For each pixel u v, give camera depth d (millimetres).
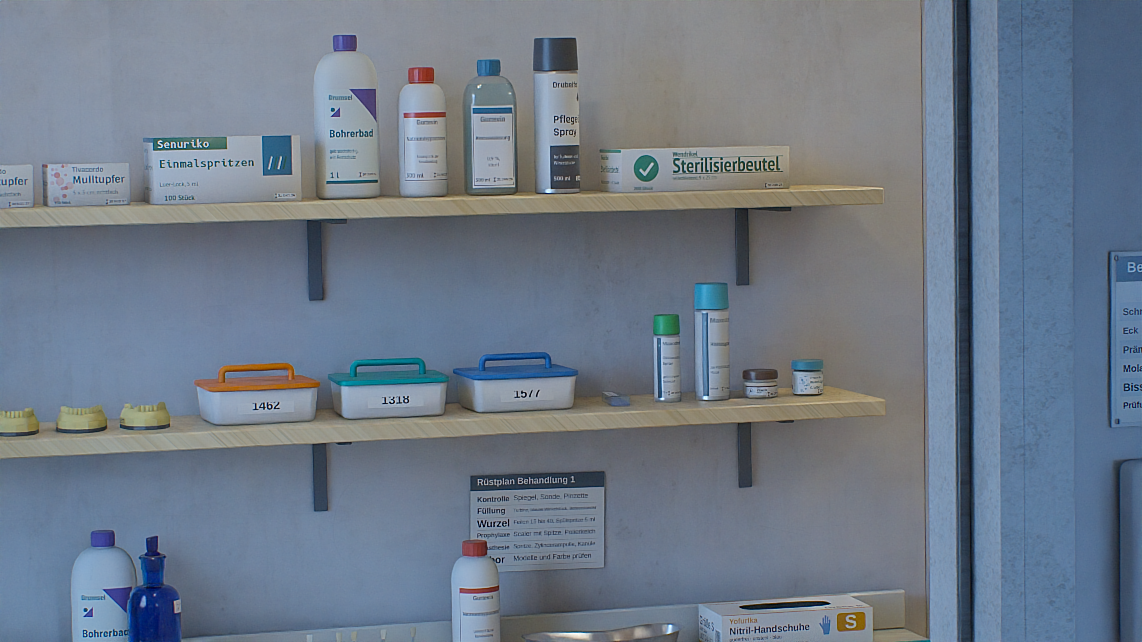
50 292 4098
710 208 4124
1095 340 2247
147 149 4023
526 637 4231
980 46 2231
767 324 4406
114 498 4143
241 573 4202
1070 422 2239
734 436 4403
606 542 4356
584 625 4316
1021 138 2212
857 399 4223
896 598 4456
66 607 4134
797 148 4401
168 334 4149
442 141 4103
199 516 4179
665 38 4330
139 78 4113
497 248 4278
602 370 4336
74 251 4104
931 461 2323
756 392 4257
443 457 4276
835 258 4430
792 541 4441
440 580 4287
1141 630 2236
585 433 4335
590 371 4331
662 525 4379
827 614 4269
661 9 4325
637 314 4346
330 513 4233
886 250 4453
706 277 4373
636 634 4288
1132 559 2237
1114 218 2245
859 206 4435
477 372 4141
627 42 4314
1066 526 2244
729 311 4387
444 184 4111
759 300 4399
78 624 4022
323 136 4060
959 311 2265
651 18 4322
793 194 4157
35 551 4116
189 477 4171
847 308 4441
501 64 4261
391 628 4233
